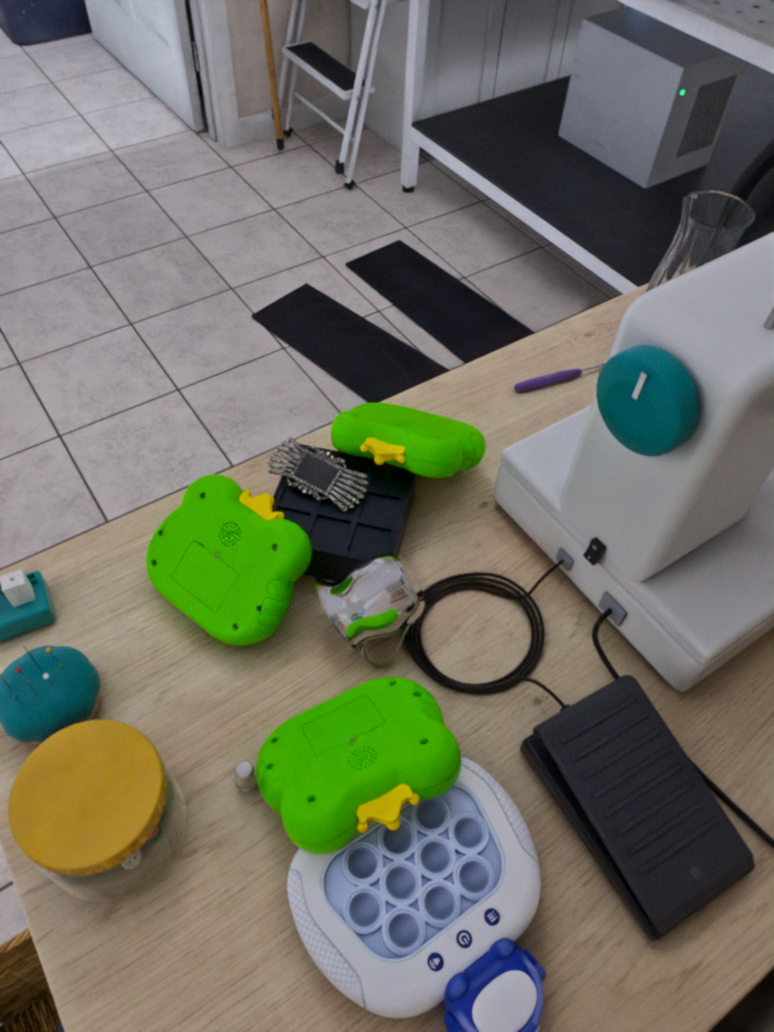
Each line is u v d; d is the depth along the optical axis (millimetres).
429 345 2047
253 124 2644
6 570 690
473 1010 461
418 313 2108
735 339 467
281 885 538
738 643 606
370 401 1894
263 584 617
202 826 561
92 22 3080
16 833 473
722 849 535
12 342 2001
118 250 2265
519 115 2375
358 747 535
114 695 620
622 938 524
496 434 814
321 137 2721
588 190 2115
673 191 2126
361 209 2443
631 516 578
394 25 2404
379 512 694
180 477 1738
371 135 2742
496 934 488
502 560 714
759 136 2340
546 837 564
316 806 496
